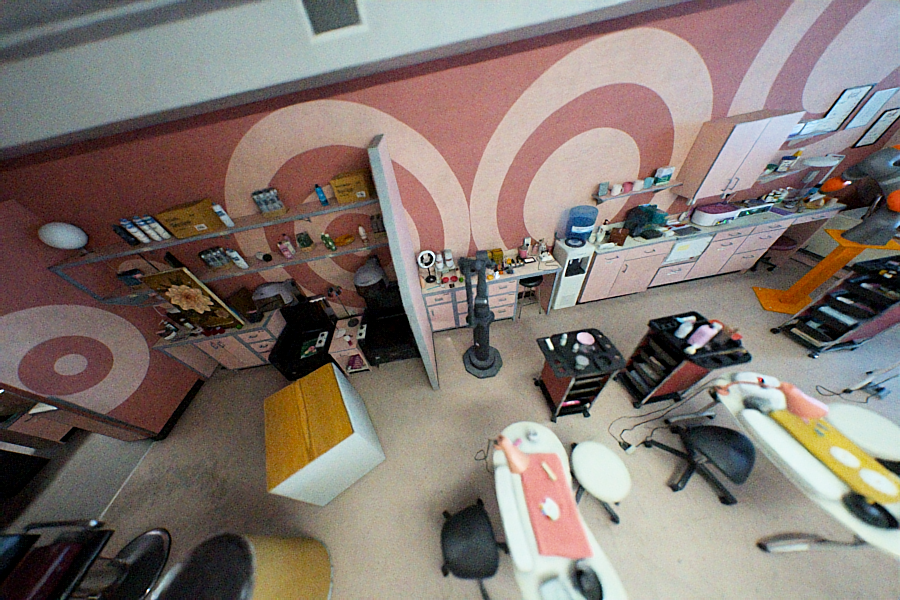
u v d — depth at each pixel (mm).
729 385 1533
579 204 2618
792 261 3163
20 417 2685
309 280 2944
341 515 1983
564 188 2481
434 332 3295
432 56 1541
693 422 2048
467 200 2467
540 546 1194
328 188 2260
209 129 1885
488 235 2766
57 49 1079
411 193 2365
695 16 1726
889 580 1352
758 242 2776
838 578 1383
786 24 1802
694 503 1697
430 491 2001
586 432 2126
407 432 2382
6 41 1050
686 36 1793
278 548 1427
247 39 1114
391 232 1618
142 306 2758
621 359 1686
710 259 2884
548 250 2992
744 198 2768
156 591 1189
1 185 1997
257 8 1056
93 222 2259
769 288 2914
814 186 2616
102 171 2000
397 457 2231
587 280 2867
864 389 2008
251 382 3187
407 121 1974
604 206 2663
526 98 1949
